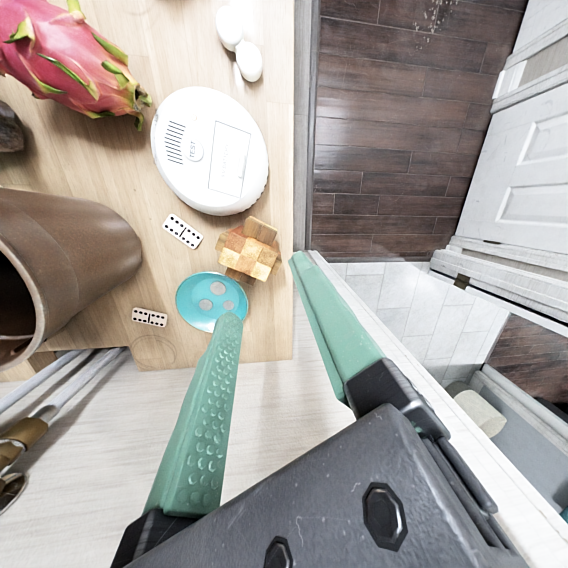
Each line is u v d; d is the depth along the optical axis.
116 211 0.261
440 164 1.236
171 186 0.228
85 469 0.230
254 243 0.223
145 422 0.281
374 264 1.444
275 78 0.231
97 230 0.212
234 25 0.199
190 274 0.306
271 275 0.324
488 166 1.186
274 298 0.341
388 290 1.547
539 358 2.143
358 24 0.942
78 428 0.271
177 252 0.291
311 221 1.266
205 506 0.058
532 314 0.907
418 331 1.756
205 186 0.229
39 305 0.143
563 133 0.878
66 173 0.239
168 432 0.269
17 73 0.165
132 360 0.390
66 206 0.198
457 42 1.016
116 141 0.234
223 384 0.092
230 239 0.218
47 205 0.180
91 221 0.211
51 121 0.220
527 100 0.997
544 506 0.201
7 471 0.227
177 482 0.057
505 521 0.190
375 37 0.967
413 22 0.965
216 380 0.091
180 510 0.054
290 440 0.263
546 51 0.923
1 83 0.204
